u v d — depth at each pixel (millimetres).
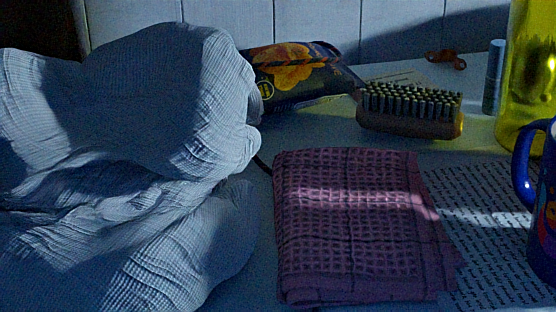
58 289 476
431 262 550
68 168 488
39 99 518
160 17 824
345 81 744
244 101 532
